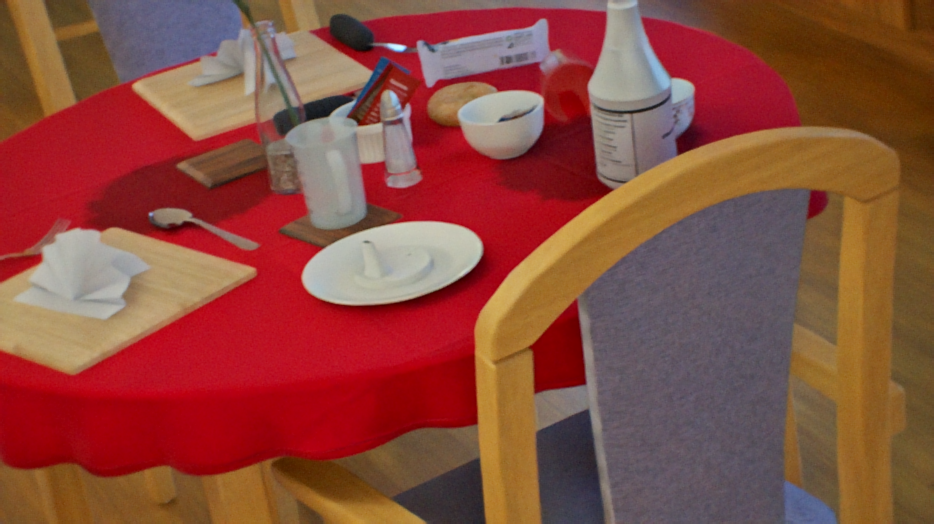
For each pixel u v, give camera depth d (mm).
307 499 2480
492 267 2543
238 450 2405
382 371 2374
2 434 2519
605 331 2173
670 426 2275
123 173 2963
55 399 2464
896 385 2456
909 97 4752
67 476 3132
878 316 2366
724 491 2358
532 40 3029
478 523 2606
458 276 2496
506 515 2205
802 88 4886
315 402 2379
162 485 3766
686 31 3081
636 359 2208
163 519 3742
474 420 2399
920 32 4849
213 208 2815
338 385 2372
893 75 4867
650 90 2592
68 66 5774
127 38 3566
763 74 2905
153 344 2512
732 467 2350
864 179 2260
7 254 2794
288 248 2676
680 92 2788
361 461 3802
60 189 2950
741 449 2346
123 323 2541
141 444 2443
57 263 2631
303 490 2483
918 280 4043
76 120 3161
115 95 3223
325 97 3000
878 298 2354
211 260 2651
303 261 2638
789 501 2567
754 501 2388
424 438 3835
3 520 3824
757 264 2235
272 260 2654
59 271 2626
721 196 2162
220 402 2391
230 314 2546
